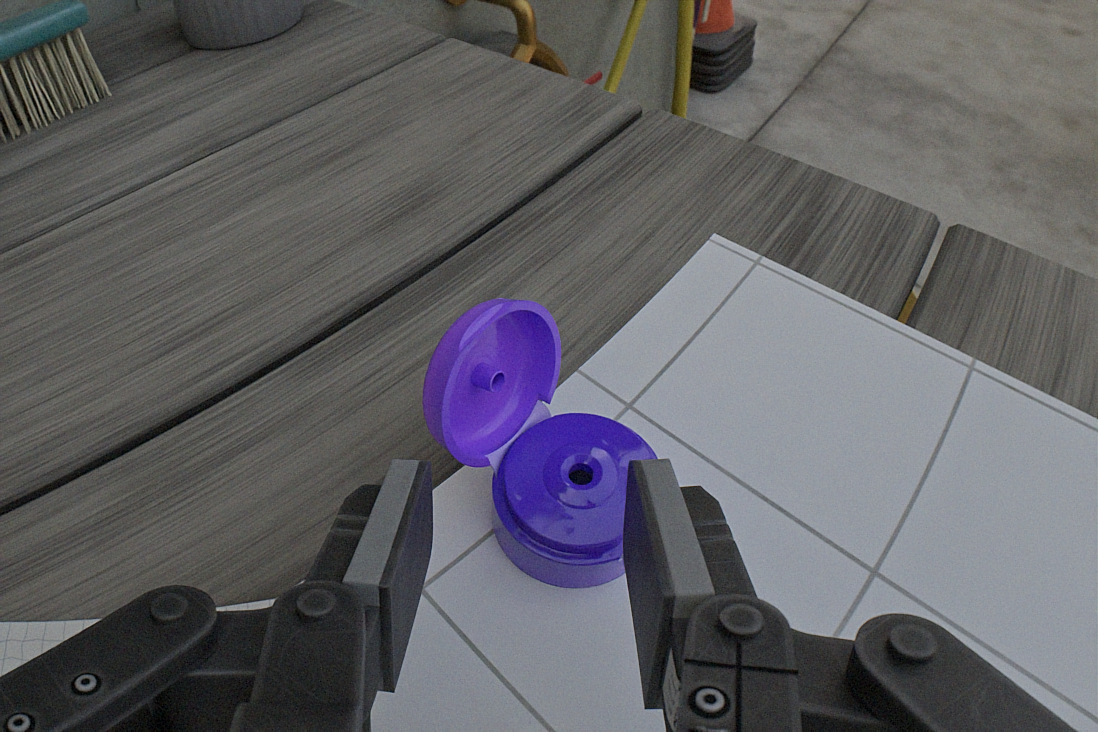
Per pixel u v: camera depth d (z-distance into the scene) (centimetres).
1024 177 101.2
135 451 16.7
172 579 13.0
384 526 8.7
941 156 117.0
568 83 29.3
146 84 39.9
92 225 27.4
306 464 15.4
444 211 23.4
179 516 14.6
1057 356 10.3
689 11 69.6
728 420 13.1
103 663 6.0
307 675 5.7
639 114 26.5
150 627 6.7
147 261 24.5
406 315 19.4
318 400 17.2
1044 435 9.0
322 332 19.9
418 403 16.4
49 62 38.0
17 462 16.8
